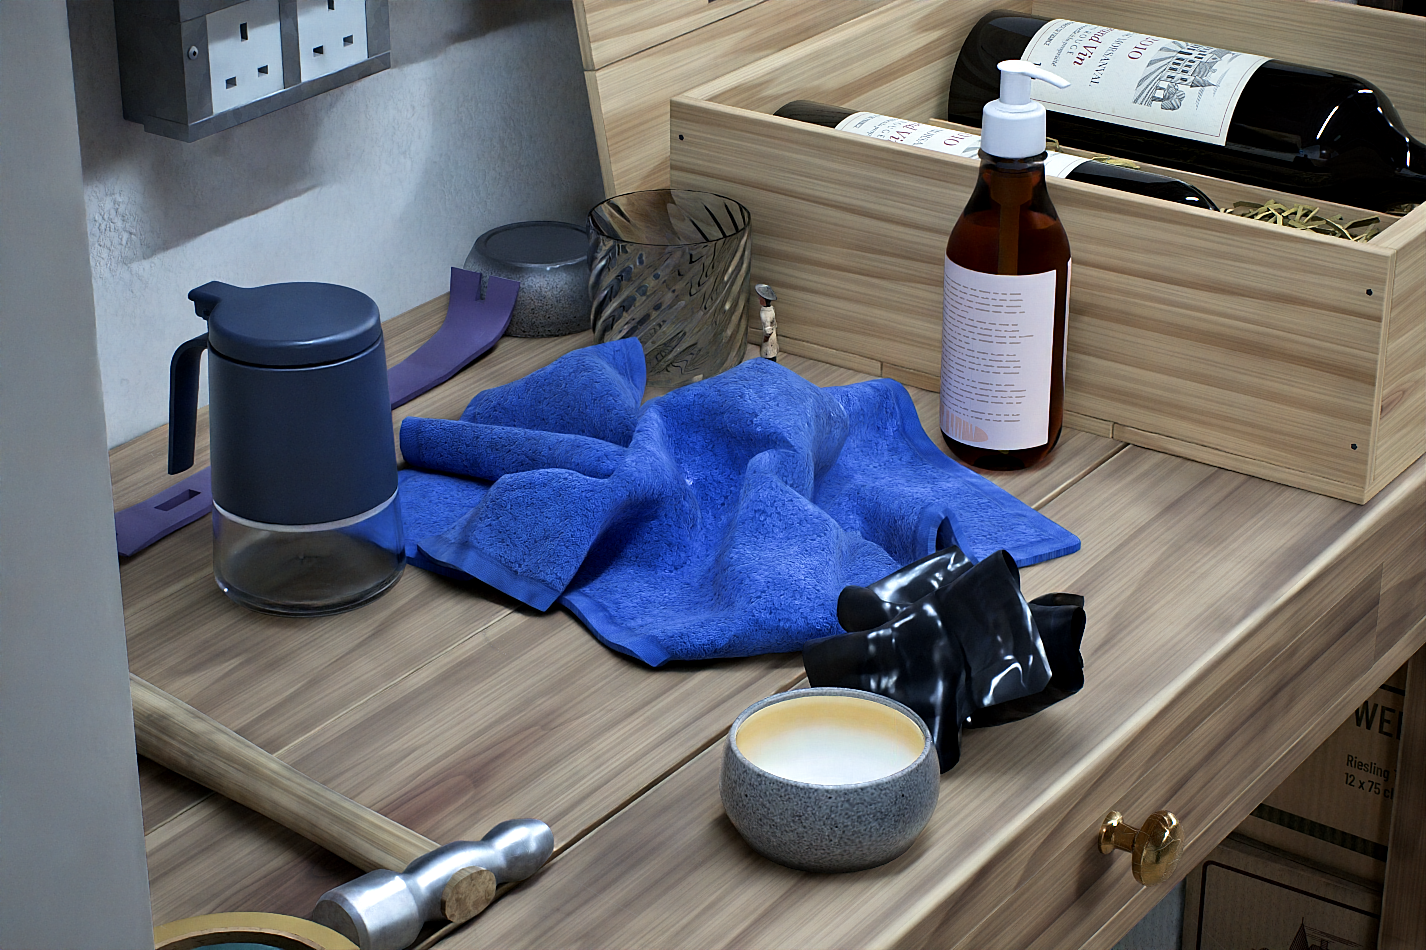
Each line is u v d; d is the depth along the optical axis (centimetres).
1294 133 166.1
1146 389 147.2
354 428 128.6
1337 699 153.3
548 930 109.8
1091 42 174.5
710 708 124.7
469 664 128.2
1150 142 170.9
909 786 112.2
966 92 177.0
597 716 124.1
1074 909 131.5
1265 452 144.5
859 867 113.0
